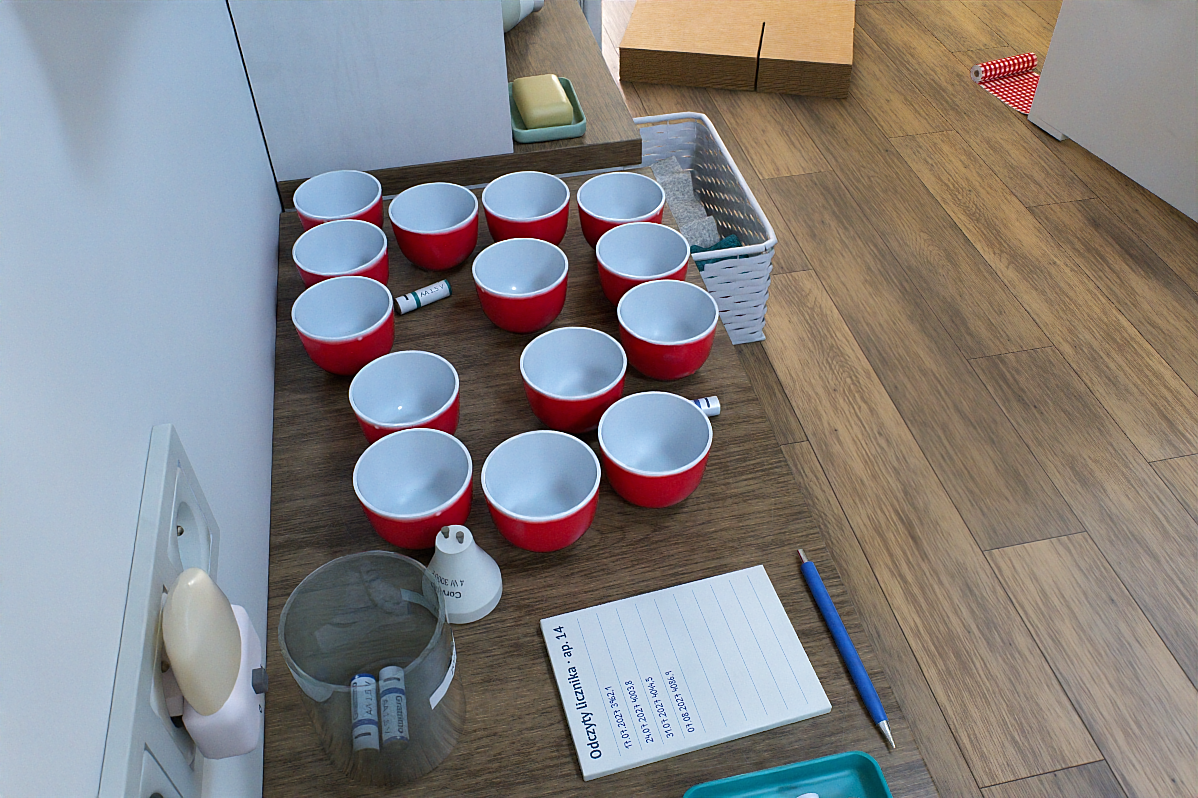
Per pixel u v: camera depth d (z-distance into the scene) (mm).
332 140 944
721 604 630
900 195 2511
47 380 351
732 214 2221
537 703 591
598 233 863
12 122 355
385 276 836
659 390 779
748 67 2861
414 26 887
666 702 583
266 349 783
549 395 697
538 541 636
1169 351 2086
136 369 453
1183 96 2293
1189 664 1565
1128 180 2550
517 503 687
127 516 411
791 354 2092
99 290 420
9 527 305
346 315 814
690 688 589
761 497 701
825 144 2689
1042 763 1454
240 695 402
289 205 980
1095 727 1492
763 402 1992
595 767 555
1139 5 2328
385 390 741
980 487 1829
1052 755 1462
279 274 891
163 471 442
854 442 1912
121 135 485
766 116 2799
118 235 457
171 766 389
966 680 1551
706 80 2906
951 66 3002
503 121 968
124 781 341
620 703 582
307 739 576
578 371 768
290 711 589
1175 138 2345
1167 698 1524
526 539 636
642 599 633
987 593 1665
